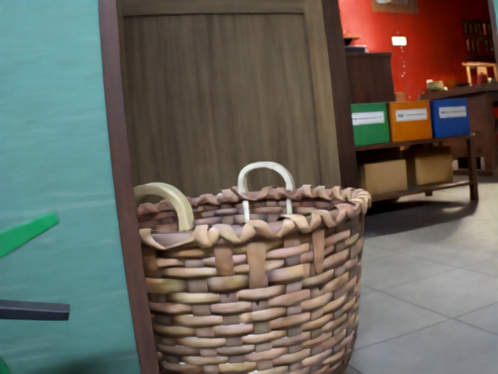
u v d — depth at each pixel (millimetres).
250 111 2052
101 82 507
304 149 2139
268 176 2084
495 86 3739
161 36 1919
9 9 471
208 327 651
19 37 476
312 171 2153
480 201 2627
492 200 2608
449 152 2796
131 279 519
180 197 639
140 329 522
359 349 969
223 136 2014
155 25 1909
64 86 494
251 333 657
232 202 1078
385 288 1346
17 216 480
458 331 981
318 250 674
